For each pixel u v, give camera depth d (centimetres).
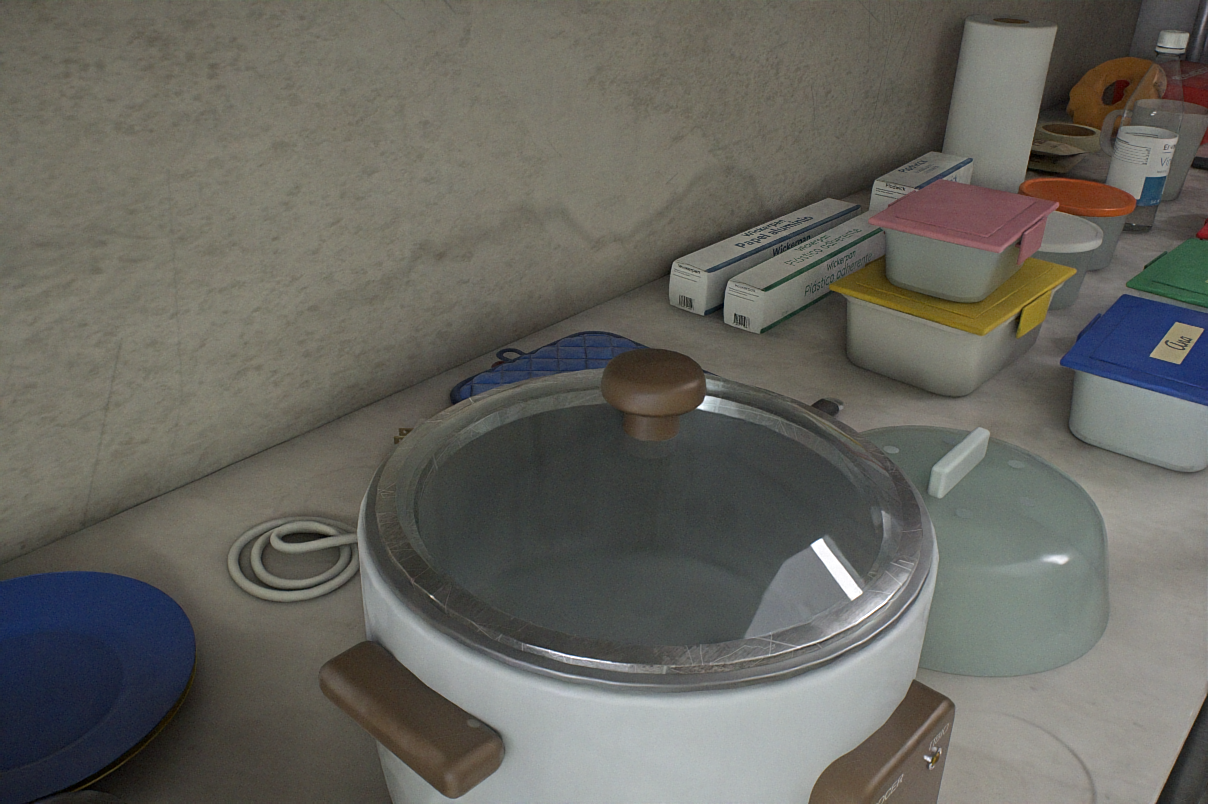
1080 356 84.1
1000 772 55.4
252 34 70.5
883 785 39.2
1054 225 112.8
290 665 60.9
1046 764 56.0
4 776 51.5
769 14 117.3
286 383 81.8
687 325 105.2
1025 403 92.5
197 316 74.0
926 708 42.3
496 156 91.6
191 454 77.2
